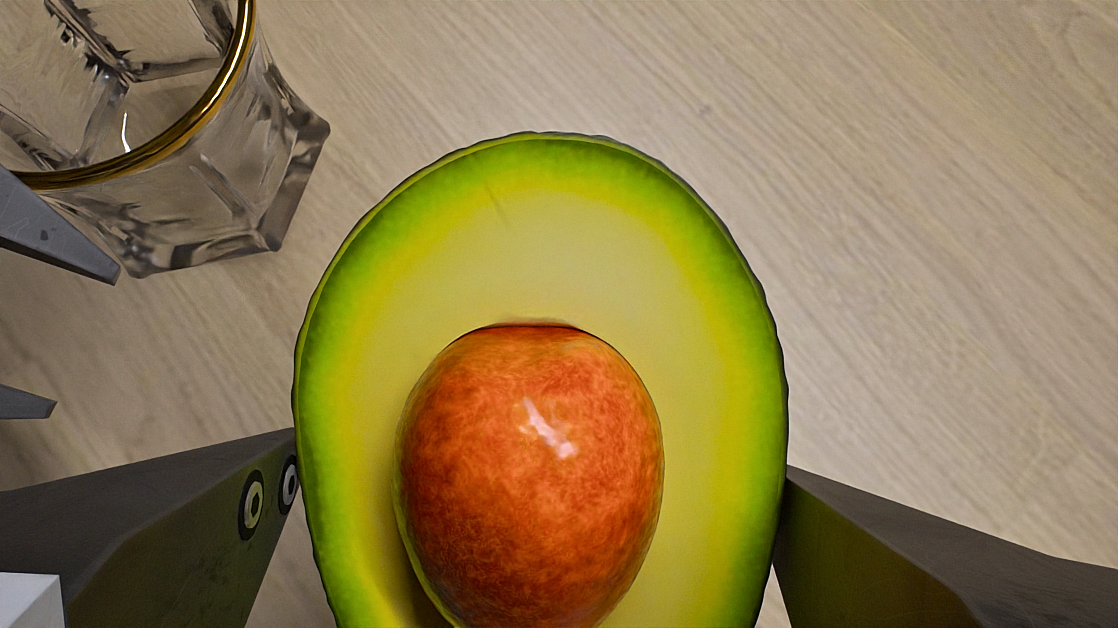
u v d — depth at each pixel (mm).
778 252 235
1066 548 214
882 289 233
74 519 68
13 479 215
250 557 95
